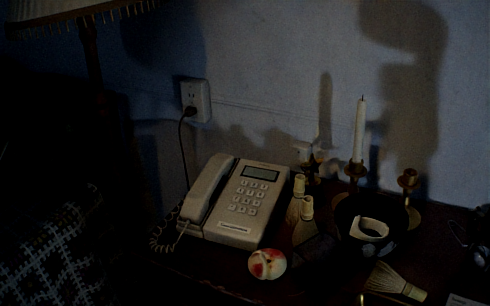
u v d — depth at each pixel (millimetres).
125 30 1085
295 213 816
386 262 724
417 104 800
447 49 713
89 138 1179
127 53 1122
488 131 742
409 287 628
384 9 740
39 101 1322
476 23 655
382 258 735
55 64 1319
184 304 1531
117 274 1292
